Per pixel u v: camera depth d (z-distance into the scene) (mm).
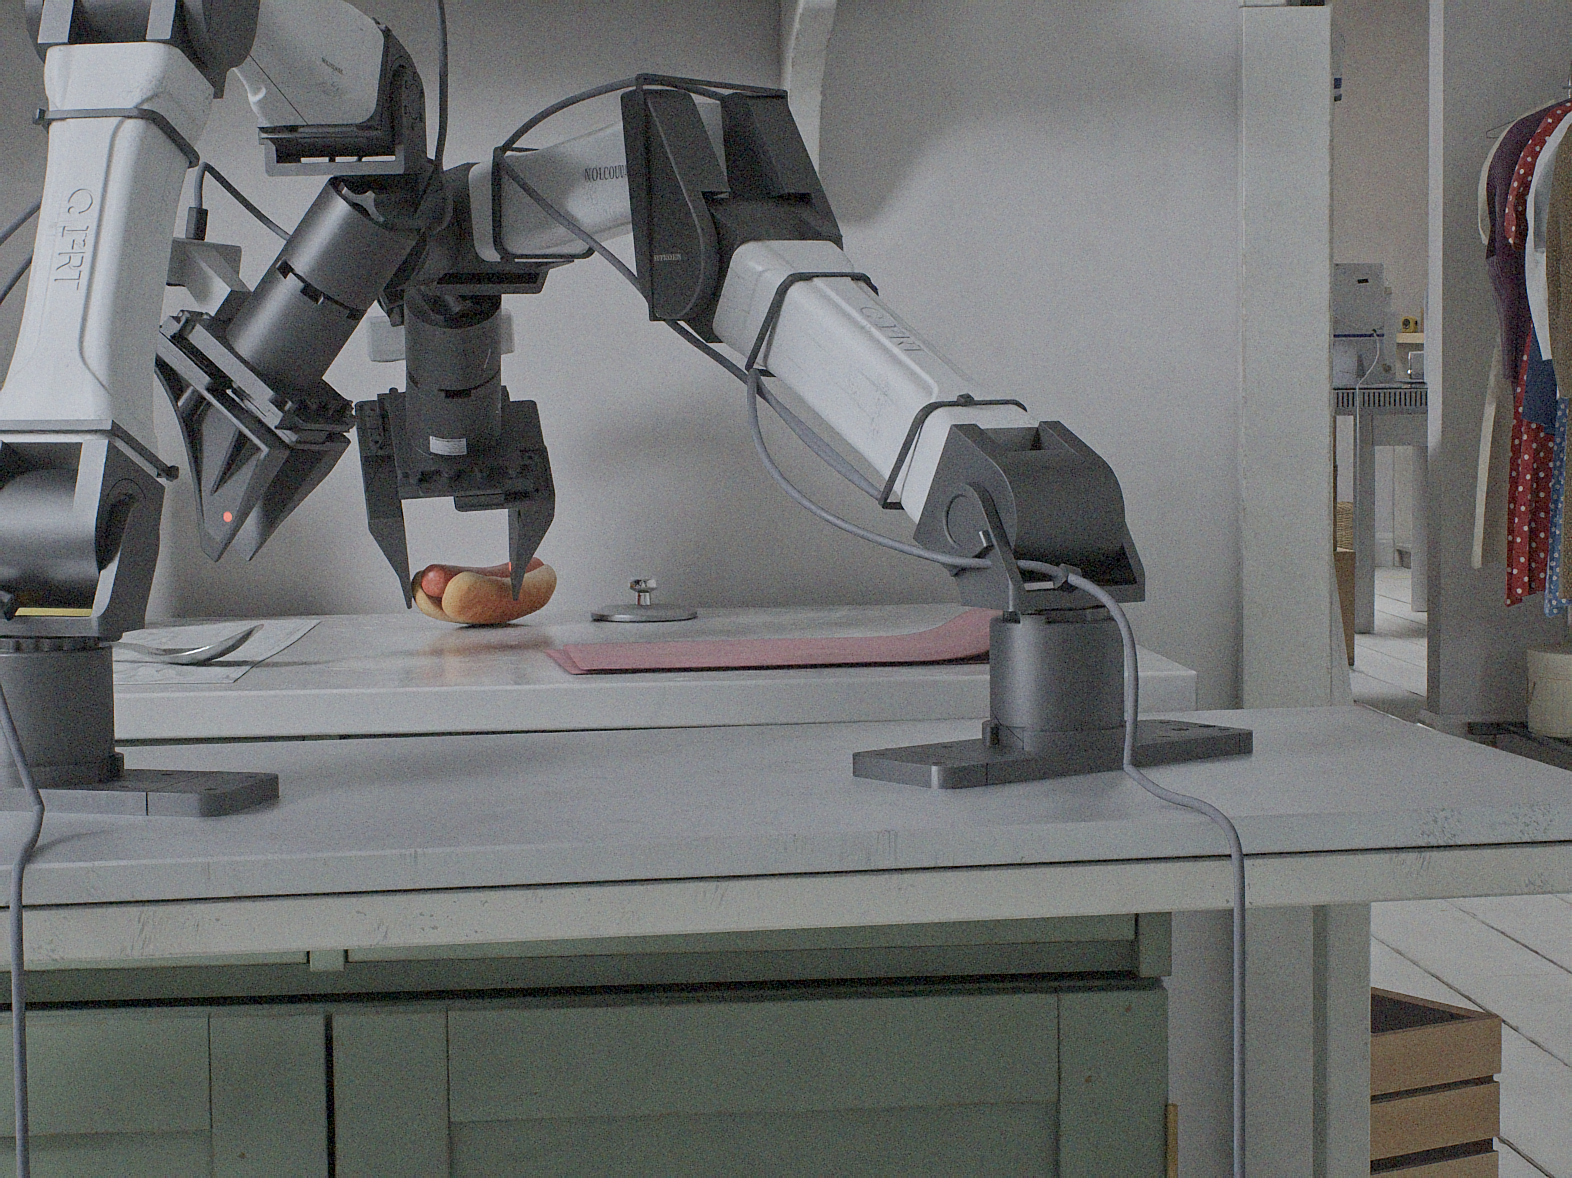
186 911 1348
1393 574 12891
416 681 1815
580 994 1840
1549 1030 4702
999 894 1411
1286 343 2285
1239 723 1750
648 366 2262
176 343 1860
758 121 1803
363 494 2250
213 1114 1803
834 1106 1835
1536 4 7177
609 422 2262
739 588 2279
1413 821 1442
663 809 1465
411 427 2065
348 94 1778
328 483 2248
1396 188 13226
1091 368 2290
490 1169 1827
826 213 1791
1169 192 2286
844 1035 1832
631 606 2176
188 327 1853
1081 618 1577
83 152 1552
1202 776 1551
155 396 2233
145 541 1517
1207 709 2316
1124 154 2281
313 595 2252
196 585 2245
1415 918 5580
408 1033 1809
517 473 2063
